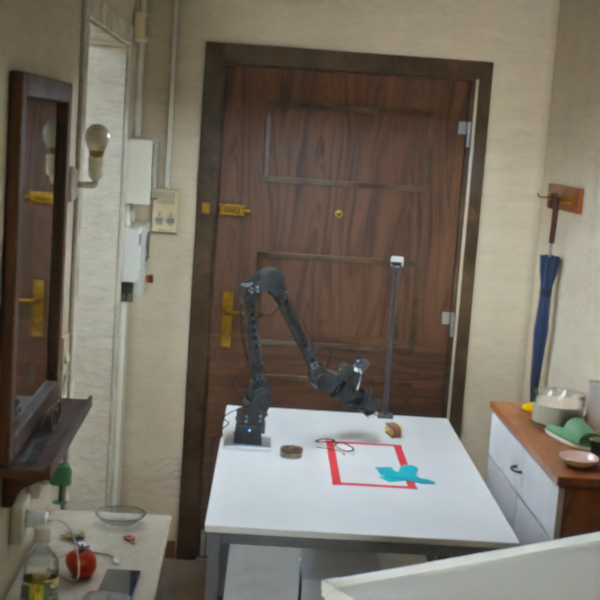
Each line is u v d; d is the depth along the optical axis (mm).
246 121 4851
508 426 3742
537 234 4964
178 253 4909
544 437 3563
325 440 4174
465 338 4998
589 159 4280
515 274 4983
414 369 5025
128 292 4466
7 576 2498
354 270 4955
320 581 3805
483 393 5048
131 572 2609
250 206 4899
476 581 1980
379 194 4916
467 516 3433
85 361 4330
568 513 3169
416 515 3411
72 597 2474
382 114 4871
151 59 4796
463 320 4987
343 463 3899
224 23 4789
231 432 4197
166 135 4840
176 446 5021
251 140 4862
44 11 2517
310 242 4931
